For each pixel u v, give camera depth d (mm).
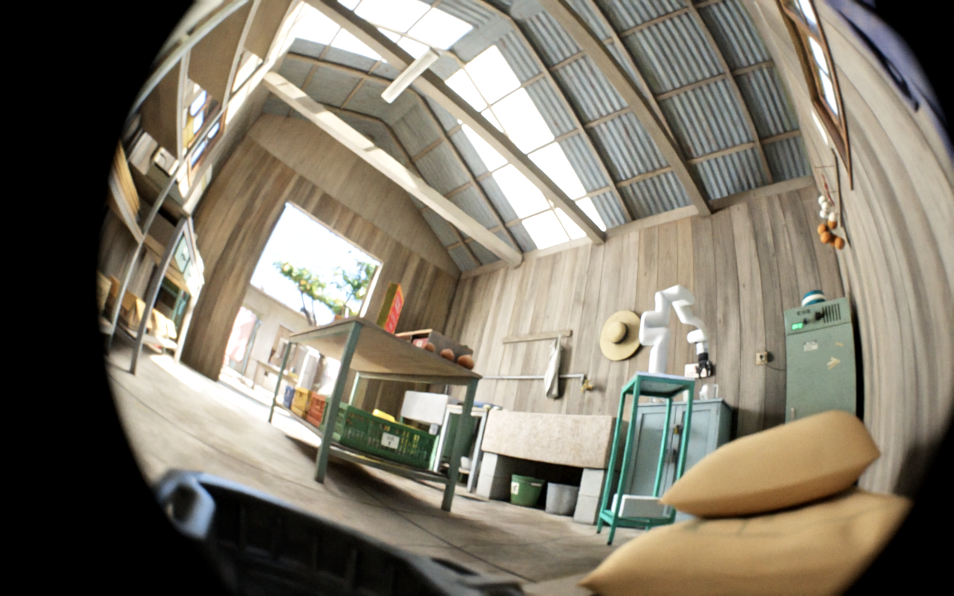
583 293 3695
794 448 431
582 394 3137
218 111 1069
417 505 1523
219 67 871
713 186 3155
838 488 331
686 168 2738
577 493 2368
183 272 1328
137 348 713
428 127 4128
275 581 279
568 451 2318
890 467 570
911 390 518
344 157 4190
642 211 3673
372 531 838
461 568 432
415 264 4837
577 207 3558
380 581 390
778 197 2666
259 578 255
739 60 2293
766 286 2456
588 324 3476
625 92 2235
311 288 6670
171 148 821
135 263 1213
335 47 2748
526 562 942
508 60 3218
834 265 2081
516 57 3171
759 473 447
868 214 925
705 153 2996
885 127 488
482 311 4625
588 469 2186
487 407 3115
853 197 1134
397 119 4229
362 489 1429
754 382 2206
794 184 2596
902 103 338
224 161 2764
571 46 2888
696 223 3167
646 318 2082
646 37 2553
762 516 413
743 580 283
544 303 3986
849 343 1411
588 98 3162
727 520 442
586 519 1988
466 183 4423
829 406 1356
